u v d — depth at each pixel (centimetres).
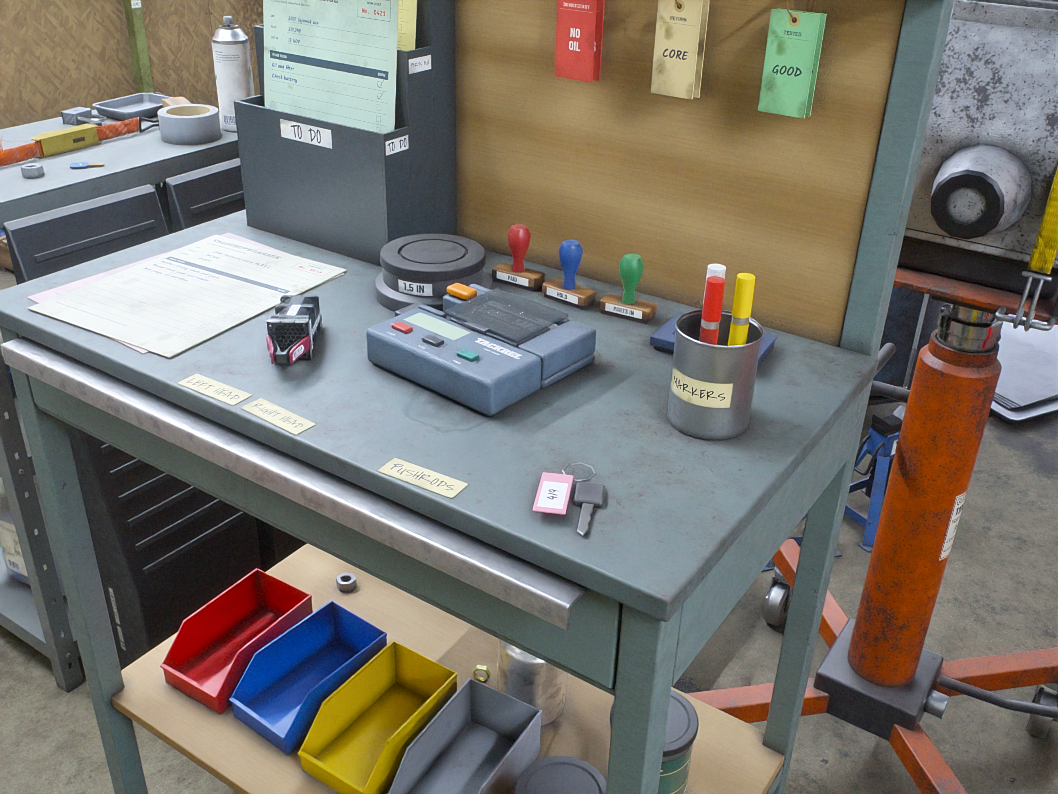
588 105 116.0
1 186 158.1
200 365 101.7
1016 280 125.1
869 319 106.6
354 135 119.7
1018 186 114.4
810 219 106.5
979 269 127.1
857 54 97.4
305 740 131.4
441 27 120.0
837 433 105.7
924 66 94.1
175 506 175.4
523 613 84.2
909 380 268.8
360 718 140.4
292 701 142.8
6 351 110.5
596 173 118.9
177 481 175.3
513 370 94.2
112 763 149.6
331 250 129.6
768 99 100.3
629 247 120.4
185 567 178.1
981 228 114.6
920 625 163.5
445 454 88.5
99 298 114.4
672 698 127.2
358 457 87.7
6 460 165.1
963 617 215.3
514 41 118.2
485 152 126.8
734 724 141.8
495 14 118.3
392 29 116.3
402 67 117.5
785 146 104.9
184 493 176.0
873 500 233.9
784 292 111.4
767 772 134.7
